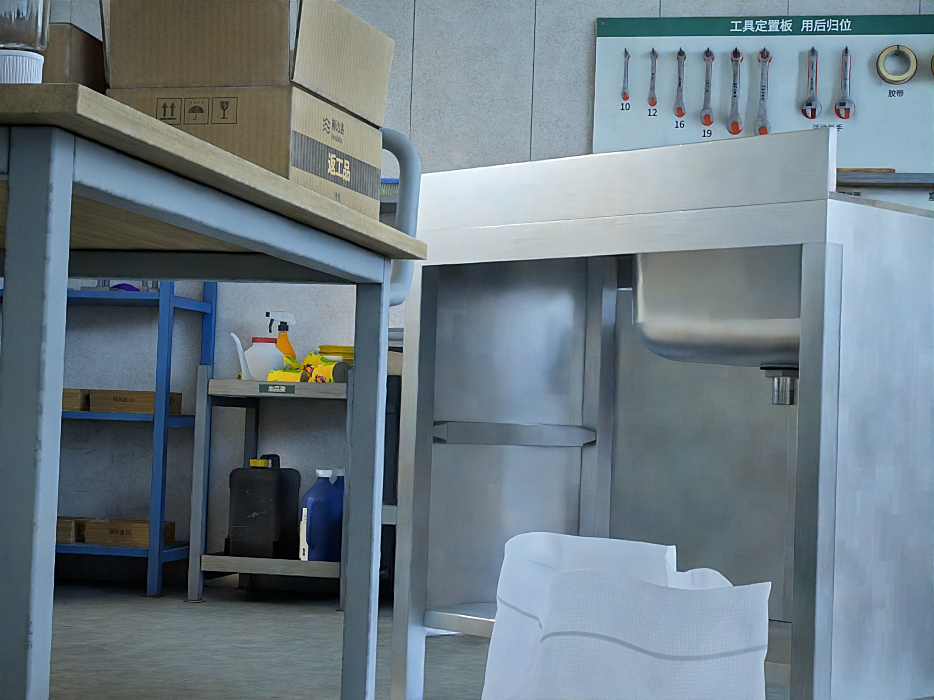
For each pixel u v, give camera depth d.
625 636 1.072
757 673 1.082
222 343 5.864
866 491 2.560
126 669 3.895
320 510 5.306
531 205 2.929
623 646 1.071
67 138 1.105
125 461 5.912
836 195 2.517
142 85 1.687
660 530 3.414
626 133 5.608
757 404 3.340
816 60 5.501
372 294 1.871
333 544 5.334
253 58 1.655
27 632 1.076
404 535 3.111
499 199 2.985
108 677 3.770
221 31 1.662
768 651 2.697
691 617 1.073
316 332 5.801
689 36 5.583
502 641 1.353
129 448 5.911
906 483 2.629
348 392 5.249
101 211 1.565
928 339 2.671
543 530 3.379
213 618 4.919
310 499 5.295
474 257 3.019
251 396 5.493
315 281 1.885
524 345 3.347
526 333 3.351
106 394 5.607
